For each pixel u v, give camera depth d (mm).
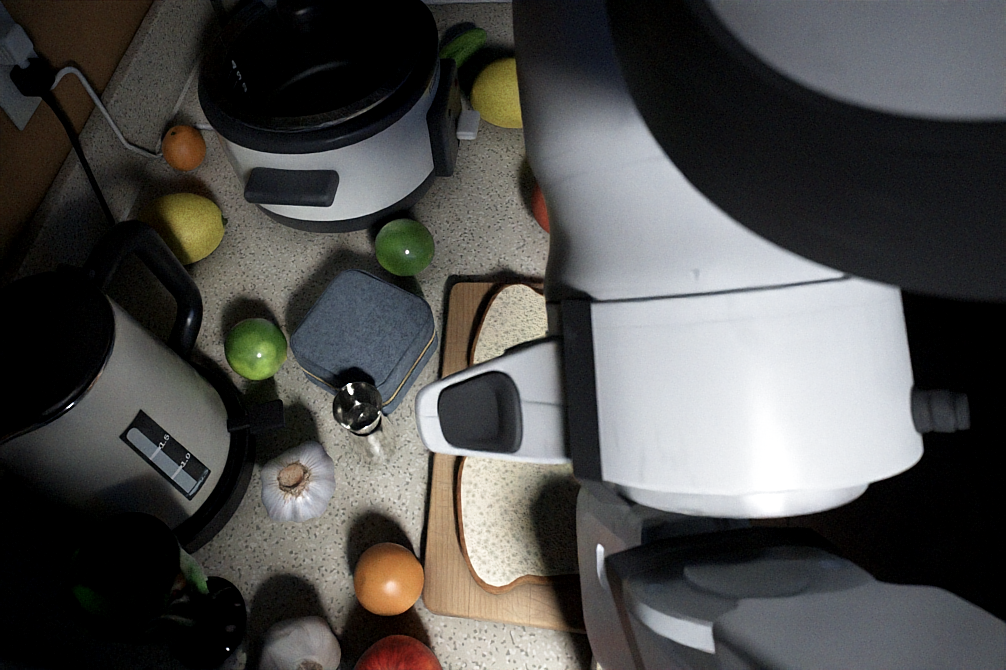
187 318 672
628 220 189
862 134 80
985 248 82
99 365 487
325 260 770
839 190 88
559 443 207
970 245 82
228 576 606
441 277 729
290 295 753
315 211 738
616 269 189
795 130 86
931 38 72
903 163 80
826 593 197
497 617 536
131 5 888
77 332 497
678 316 179
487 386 227
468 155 812
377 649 505
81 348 490
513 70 772
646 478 185
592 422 193
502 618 535
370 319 658
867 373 173
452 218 768
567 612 529
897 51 74
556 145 203
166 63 929
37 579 637
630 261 187
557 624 526
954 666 144
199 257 773
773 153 91
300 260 776
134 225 578
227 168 875
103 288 551
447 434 238
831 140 83
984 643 151
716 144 100
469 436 232
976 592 1250
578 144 196
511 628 544
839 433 171
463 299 692
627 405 188
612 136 188
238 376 712
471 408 232
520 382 218
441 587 555
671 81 101
